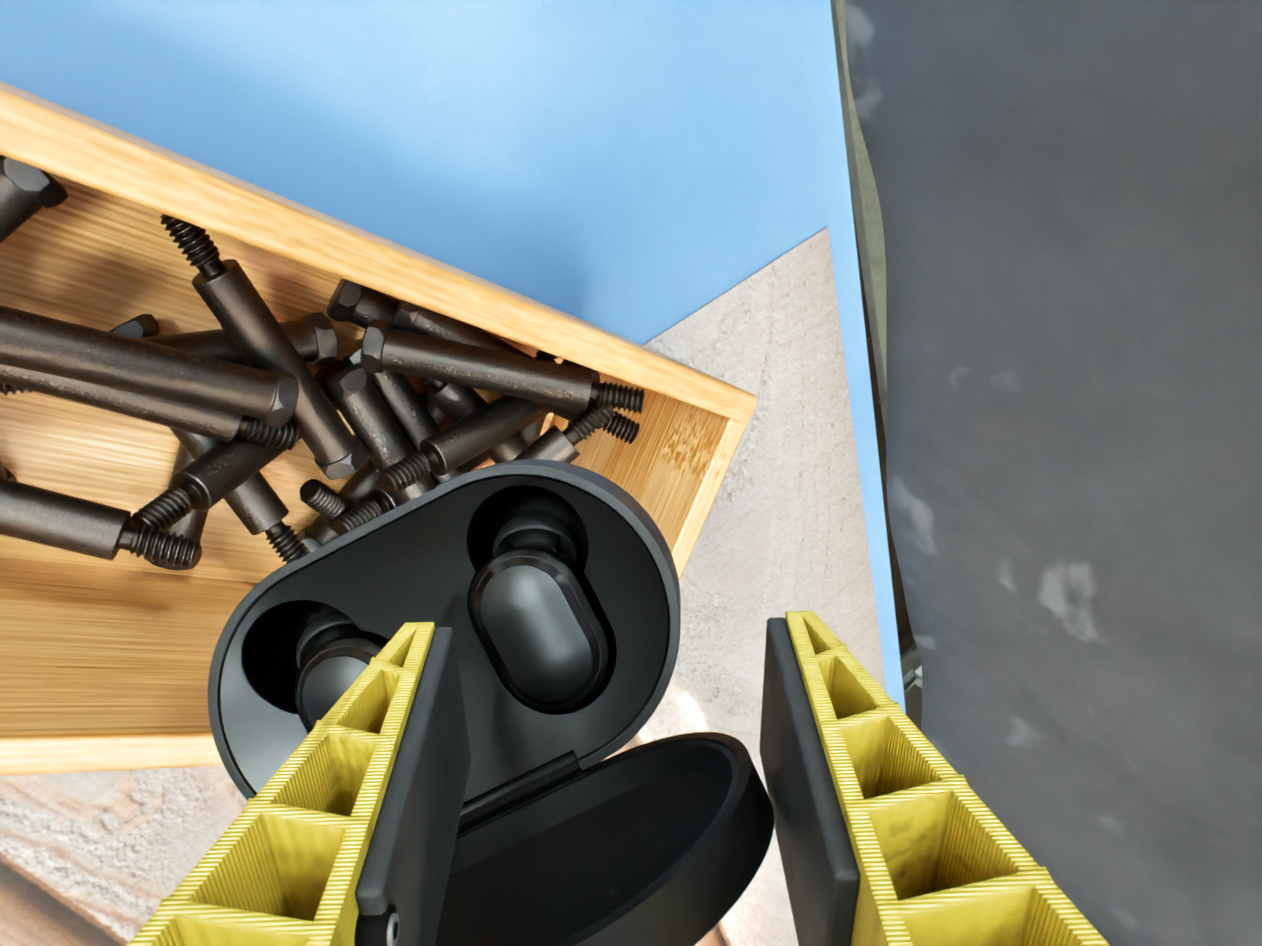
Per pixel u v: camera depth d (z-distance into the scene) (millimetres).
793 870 80
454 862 110
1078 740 429
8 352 140
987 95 267
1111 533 326
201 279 167
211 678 109
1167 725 364
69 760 144
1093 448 316
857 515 409
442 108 221
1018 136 269
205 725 160
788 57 283
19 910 230
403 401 207
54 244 172
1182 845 415
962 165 294
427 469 196
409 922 71
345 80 204
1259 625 295
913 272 345
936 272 336
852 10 288
